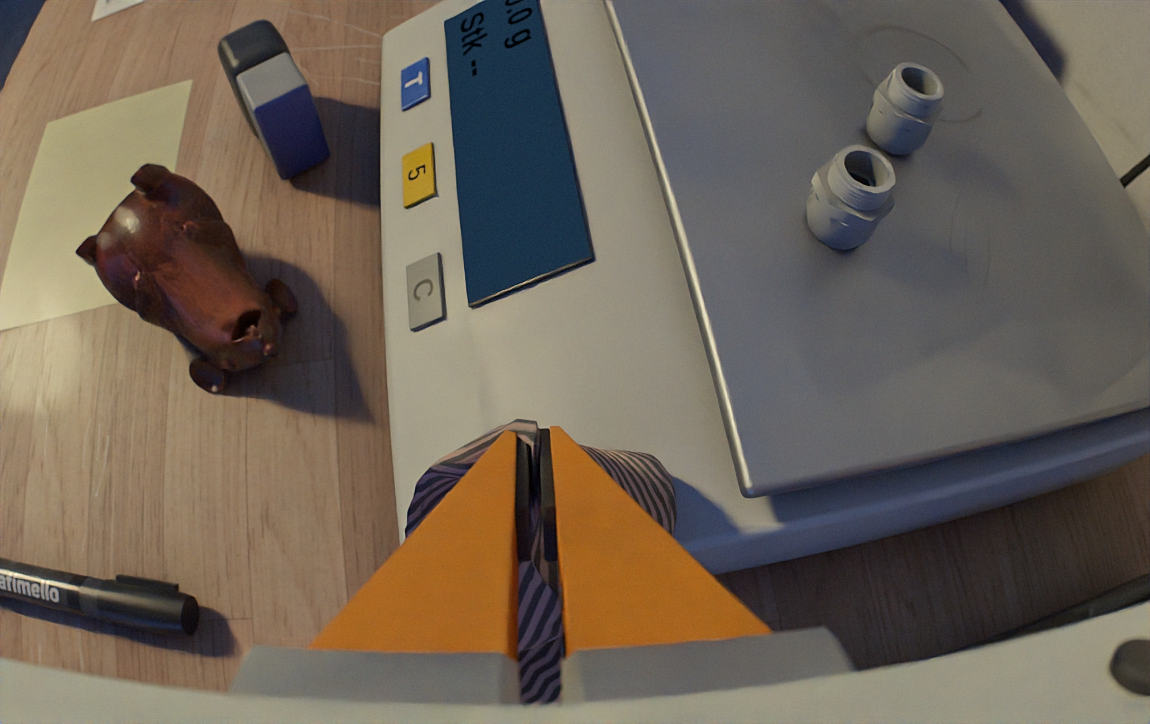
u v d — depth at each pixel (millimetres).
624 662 63
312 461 299
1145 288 237
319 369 317
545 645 264
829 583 284
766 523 209
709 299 223
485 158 291
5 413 299
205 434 301
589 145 273
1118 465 273
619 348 239
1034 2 496
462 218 285
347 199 358
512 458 121
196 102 390
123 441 297
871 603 280
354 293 335
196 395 309
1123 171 445
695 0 289
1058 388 215
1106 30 422
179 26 425
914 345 220
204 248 285
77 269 336
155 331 322
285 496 292
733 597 77
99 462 292
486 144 294
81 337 319
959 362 218
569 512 100
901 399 211
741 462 202
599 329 245
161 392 309
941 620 277
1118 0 399
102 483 288
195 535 281
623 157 266
